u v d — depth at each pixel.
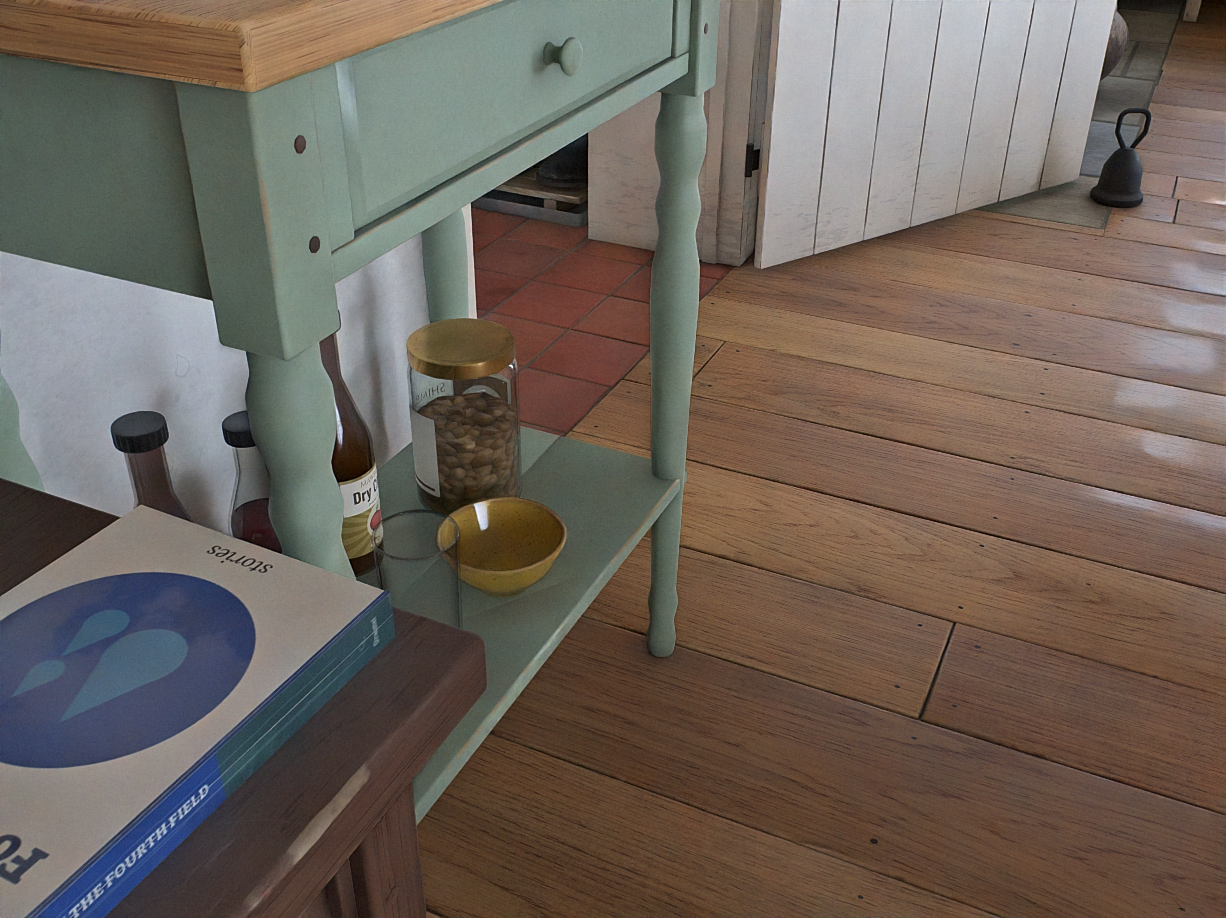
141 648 0.437
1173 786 1.216
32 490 0.565
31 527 0.539
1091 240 2.468
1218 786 1.217
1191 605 1.463
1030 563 1.532
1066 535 1.584
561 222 2.511
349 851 0.419
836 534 1.582
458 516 1.107
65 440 0.935
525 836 1.156
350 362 1.258
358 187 0.643
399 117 0.659
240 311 0.606
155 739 0.399
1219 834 1.165
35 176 0.635
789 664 1.366
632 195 2.359
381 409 1.331
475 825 1.167
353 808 0.414
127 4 0.524
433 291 1.252
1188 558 1.544
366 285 1.252
